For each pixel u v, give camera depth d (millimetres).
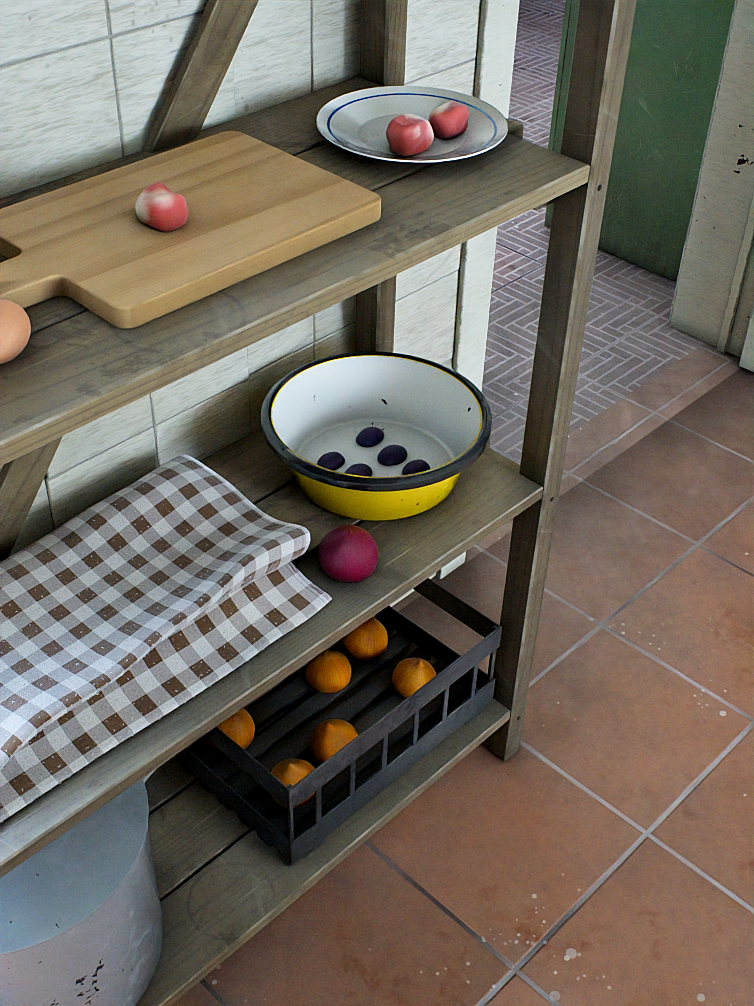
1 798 1111
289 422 1511
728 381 2669
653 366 2709
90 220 1064
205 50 1217
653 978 1575
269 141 1256
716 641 2050
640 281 3009
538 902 1657
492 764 1837
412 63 1489
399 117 1215
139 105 1217
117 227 1055
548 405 1430
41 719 1118
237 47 1244
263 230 1058
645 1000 1551
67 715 1176
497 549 2218
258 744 1689
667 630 2068
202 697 1220
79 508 1422
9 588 1253
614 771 1833
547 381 1414
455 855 1711
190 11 1209
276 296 1010
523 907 1650
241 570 1265
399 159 1193
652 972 1581
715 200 2607
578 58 1185
